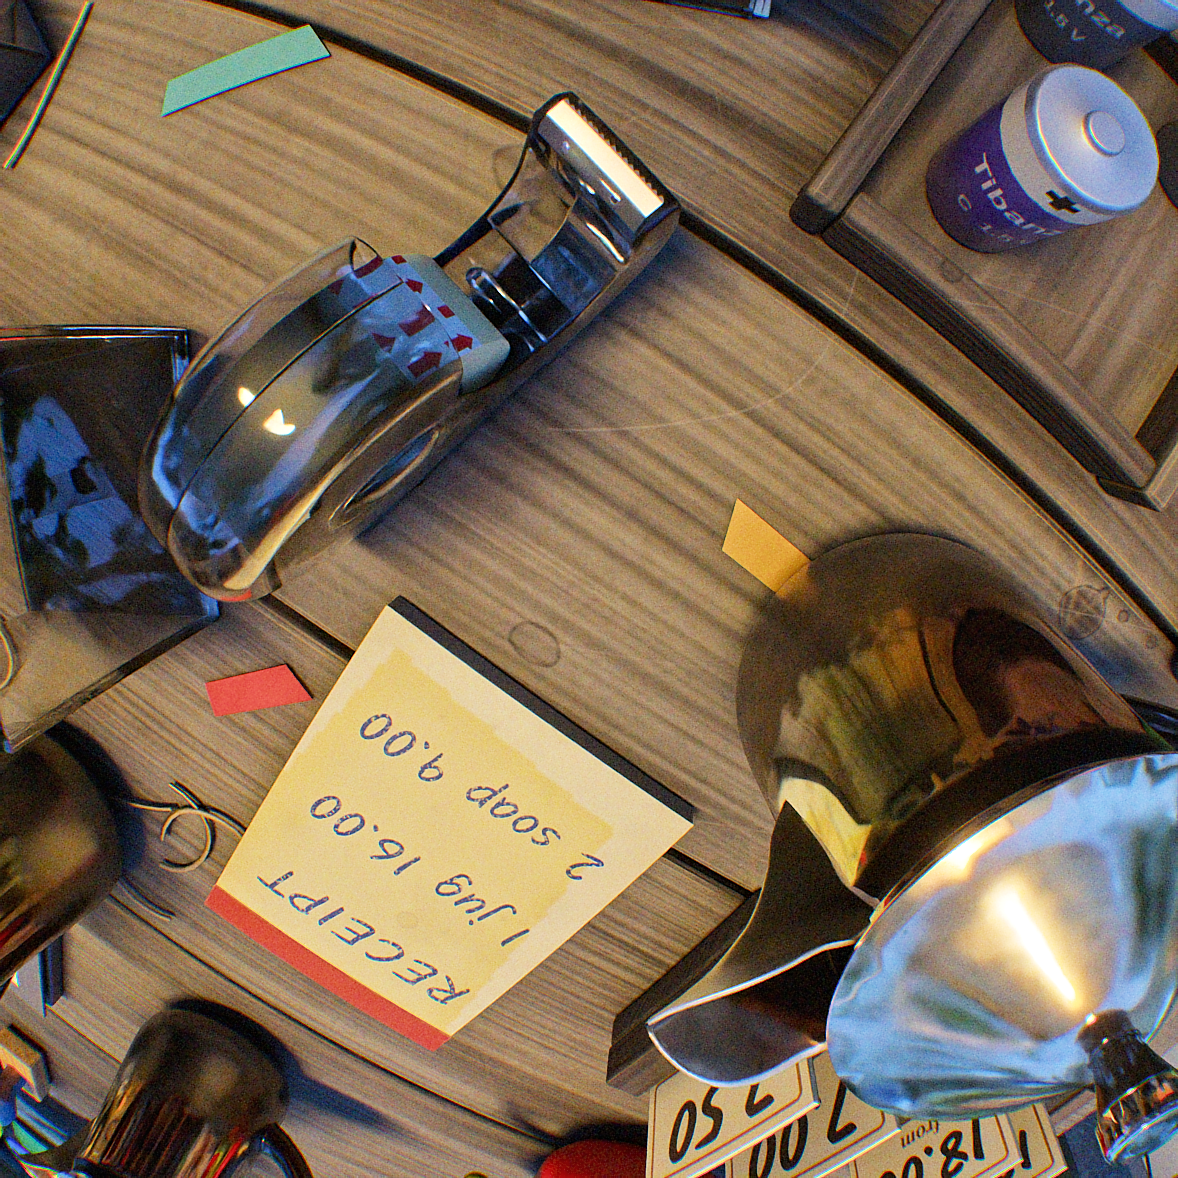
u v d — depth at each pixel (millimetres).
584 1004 203
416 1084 232
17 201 138
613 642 162
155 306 146
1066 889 56
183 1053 198
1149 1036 52
